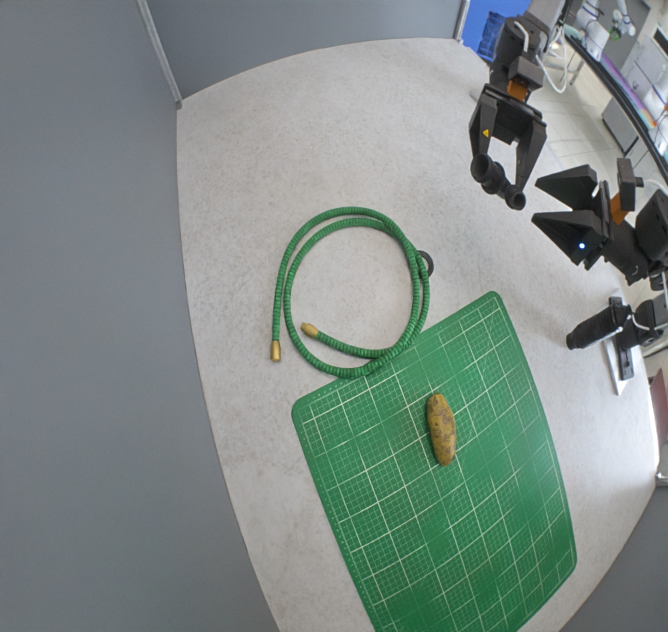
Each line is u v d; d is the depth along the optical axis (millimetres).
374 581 368
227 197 562
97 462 163
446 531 388
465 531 385
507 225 546
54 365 142
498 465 414
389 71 691
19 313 110
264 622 312
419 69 701
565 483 393
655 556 179
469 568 365
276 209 550
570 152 1662
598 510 363
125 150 327
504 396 446
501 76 308
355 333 482
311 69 691
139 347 290
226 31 565
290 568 377
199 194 567
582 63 1735
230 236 535
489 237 536
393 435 435
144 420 258
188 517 270
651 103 700
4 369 87
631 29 615
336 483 415
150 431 262
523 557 359
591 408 431
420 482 413
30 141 118
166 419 306
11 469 71
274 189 564
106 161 268
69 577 82
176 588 188
